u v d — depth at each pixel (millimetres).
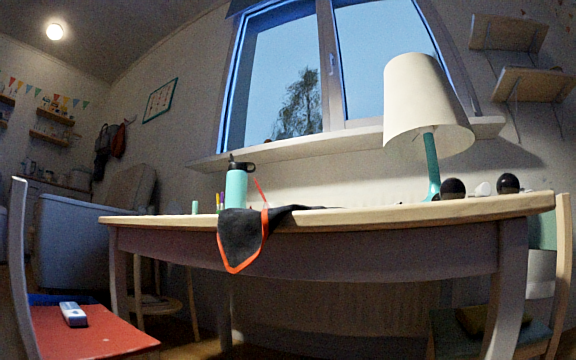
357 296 762
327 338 822
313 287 830
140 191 1204
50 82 1535
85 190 1921
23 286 118
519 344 208
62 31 1163
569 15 336
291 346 863
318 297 813
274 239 312
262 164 1081
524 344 202
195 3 1571
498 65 698
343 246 275
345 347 786
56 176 1804
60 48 1391
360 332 724
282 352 863
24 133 1293
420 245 240
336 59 1004
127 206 1142
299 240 298
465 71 768
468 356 250
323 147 884
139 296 679
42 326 177
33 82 1270
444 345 301
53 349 143
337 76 985
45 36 1063
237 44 1398
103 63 1998
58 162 1829
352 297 762
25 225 1148
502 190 212
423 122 359
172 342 813
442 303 562
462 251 218
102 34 1545
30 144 1402
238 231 274
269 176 1054
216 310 1050
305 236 296
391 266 248
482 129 635
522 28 501
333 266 275
